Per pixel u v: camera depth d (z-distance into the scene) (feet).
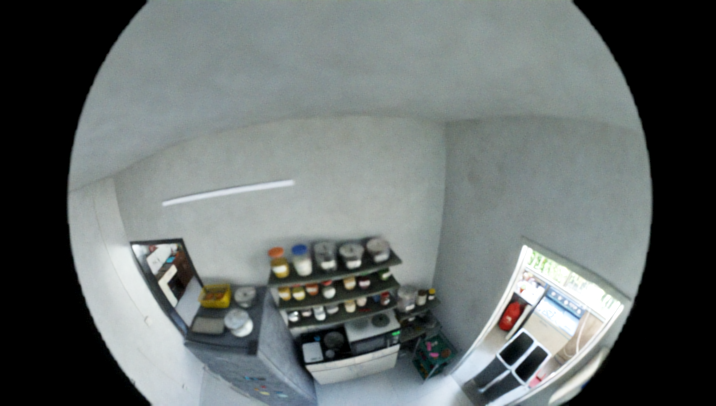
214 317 2.525
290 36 0.701
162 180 2.555
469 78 1.292
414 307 4.970
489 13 0.357
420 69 1.282
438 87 1.711
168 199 2.721
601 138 0.654
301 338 4.590
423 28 0.666
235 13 0.346
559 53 0.302
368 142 3.862
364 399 3.862
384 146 3.987
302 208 3.831
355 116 3.629
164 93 0.651
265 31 0.583
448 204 4.721
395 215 4.537
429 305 5.053
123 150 0.953
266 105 2.023
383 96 2.220
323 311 4.103
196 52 0.475
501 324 5.678
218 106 1.509
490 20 0.409
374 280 4.463
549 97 0.996
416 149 4.231
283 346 3.396
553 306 3.572
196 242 3.211
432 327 4.893
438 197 4.803
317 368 3.884
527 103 1.472
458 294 4.385
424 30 0.686
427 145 4.290
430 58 1.046
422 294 5.046
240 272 3.748
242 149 3.134
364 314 4.199
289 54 0.915
